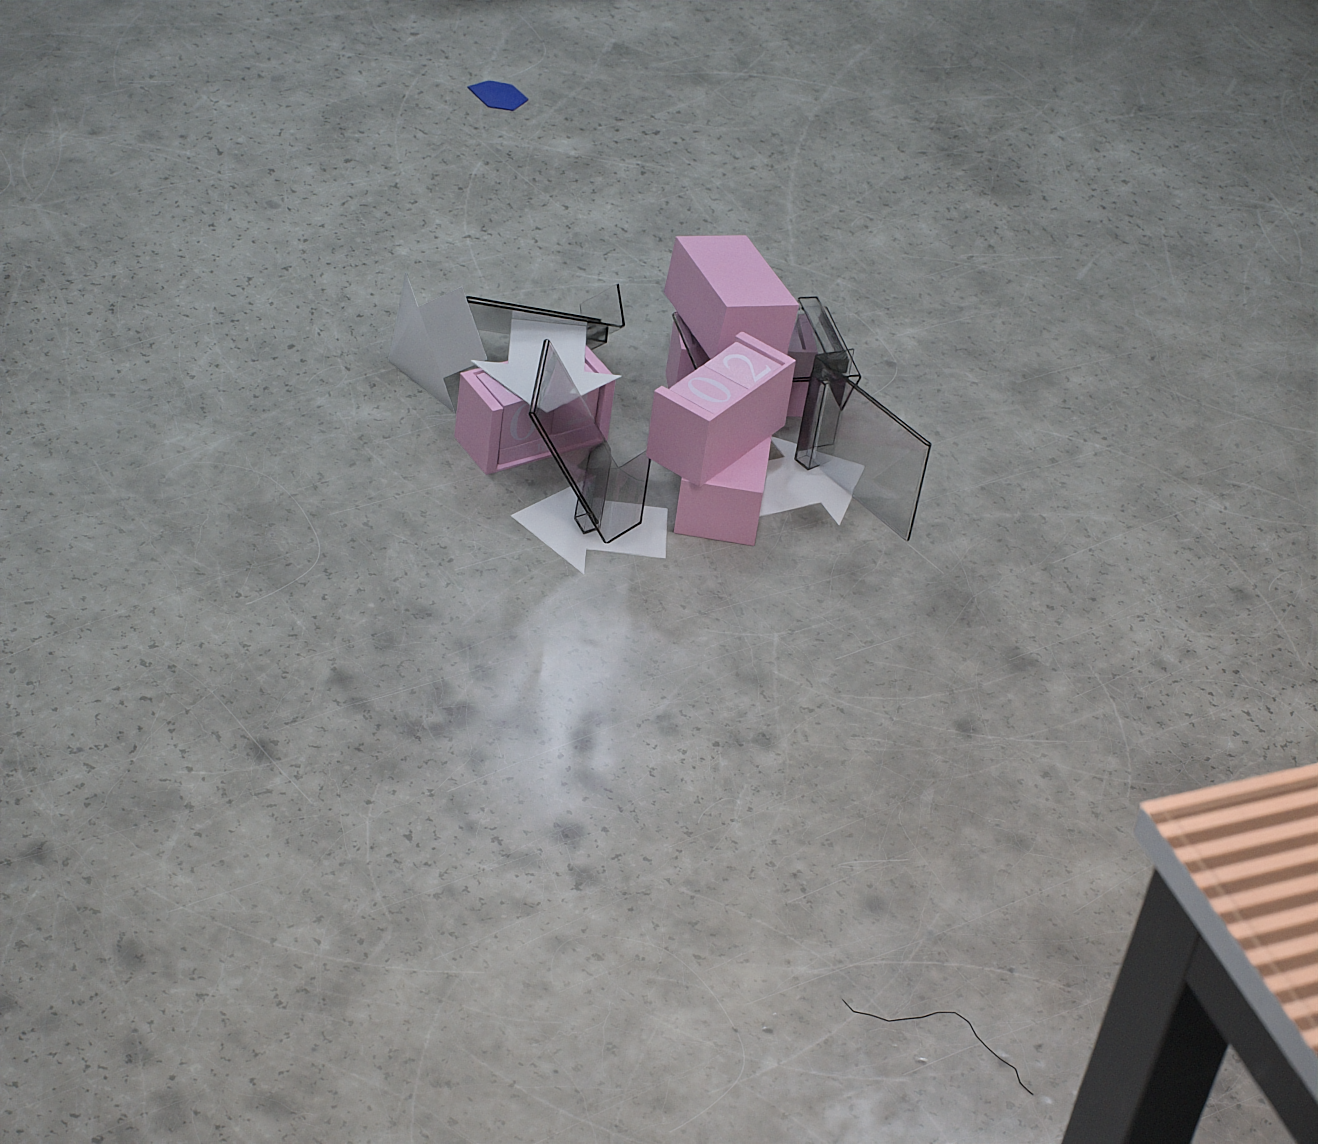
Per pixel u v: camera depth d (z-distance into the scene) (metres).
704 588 2.521
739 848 2.288
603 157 3.025
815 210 2.999
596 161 3.017
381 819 2.263
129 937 2.138
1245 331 2.931
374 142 2.993
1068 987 2.218
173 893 2.176
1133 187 3.114
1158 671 2.513
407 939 2.172
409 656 2.408
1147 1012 1.368
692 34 3.242
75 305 2.718
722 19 3.276
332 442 2.610
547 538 2.544
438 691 2.381
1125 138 3.190
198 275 2.778
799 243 2.948
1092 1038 2.182
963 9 3.366
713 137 3.082
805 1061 2.130
